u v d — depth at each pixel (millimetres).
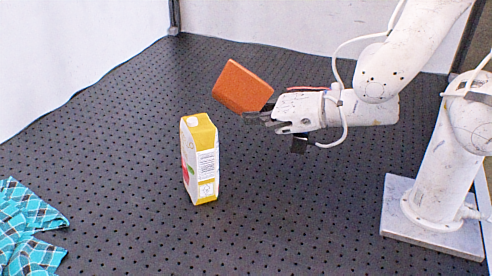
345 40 1509
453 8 613
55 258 731
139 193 884
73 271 716
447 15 620
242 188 911
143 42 1521
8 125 1020
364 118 758
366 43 1489
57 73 1130
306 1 1476
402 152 1054
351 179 955
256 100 827
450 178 747
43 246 748
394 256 774
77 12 1157
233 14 1590
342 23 1475
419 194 810
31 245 749
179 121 1130
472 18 1297
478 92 604
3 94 985
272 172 962
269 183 929
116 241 774
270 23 1578
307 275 729
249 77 794
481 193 940
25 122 1074
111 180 916
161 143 1040
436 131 746
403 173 982
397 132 1132
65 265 726
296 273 731
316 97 812
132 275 714
